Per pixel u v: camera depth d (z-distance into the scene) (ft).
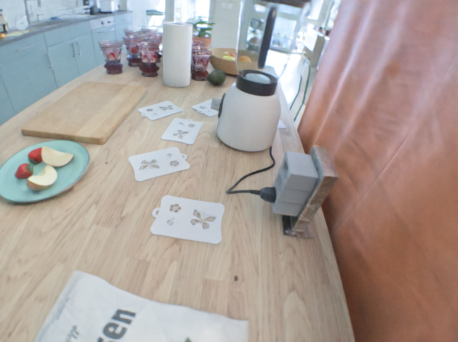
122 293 0.849
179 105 2.449
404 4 1.051
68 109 1.969
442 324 0.619
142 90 2.477
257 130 1.755
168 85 2.839
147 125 2.048
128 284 0.978
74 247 1.066
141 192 1.422
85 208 1.260
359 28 1.587
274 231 1.328
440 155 0.781
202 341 0.713
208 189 1.525
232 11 12.659
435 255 0.754
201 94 2.764
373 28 1.354
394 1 1.141
